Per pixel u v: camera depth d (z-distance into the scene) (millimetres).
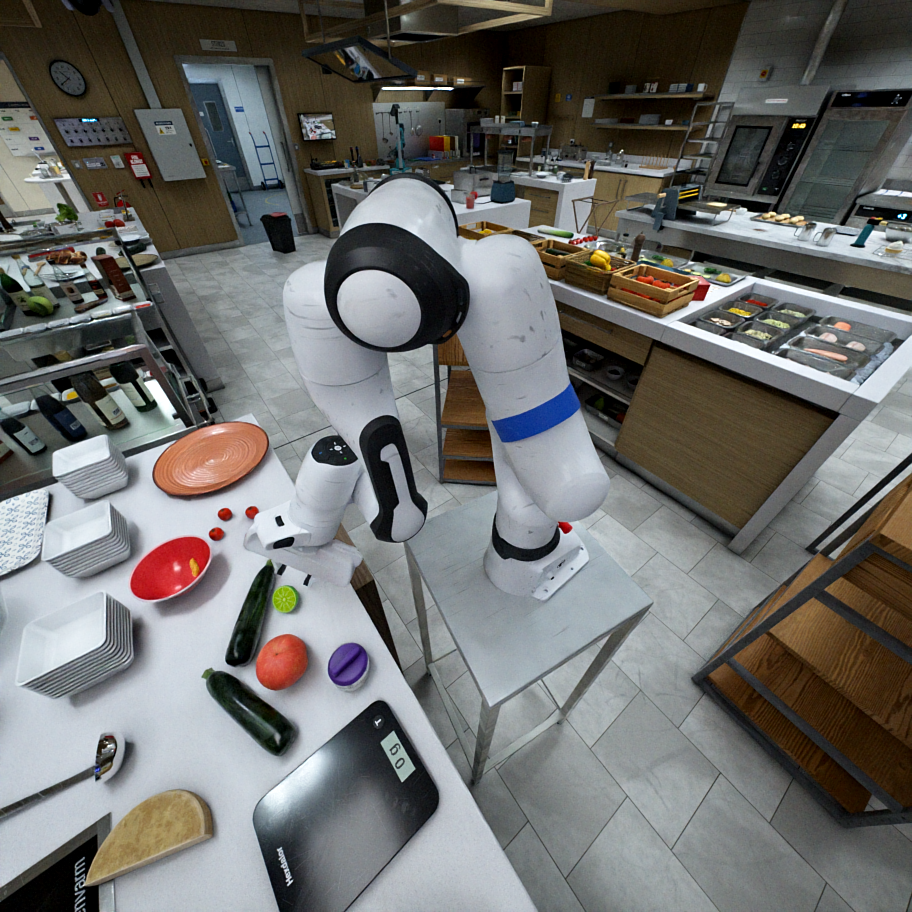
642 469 2214
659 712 1388
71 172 4657
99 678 641
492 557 745
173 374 1491
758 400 1540
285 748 576
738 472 1724
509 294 343
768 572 1790
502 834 1163
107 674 647
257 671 620
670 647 1552
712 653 1533
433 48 6199
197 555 818
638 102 5537
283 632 725
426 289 292
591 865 1113
